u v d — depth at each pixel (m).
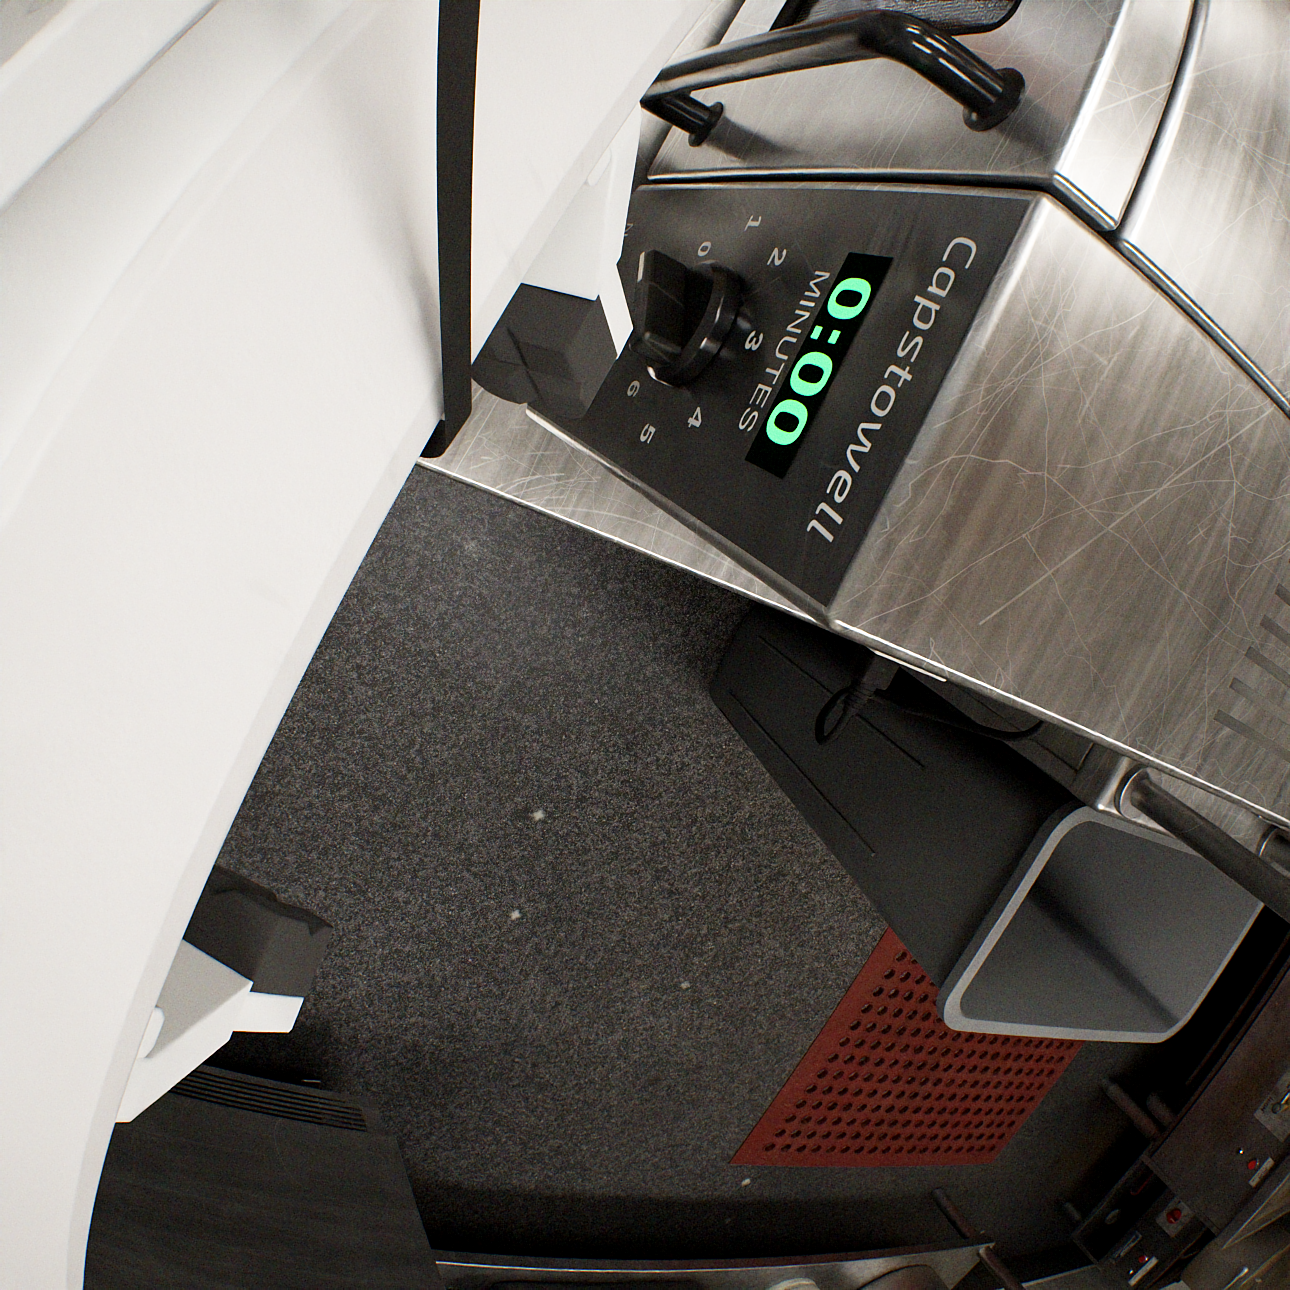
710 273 0.359
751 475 0.314
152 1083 0.090
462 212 0.069
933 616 0.272
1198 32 0.237
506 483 0.540
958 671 0.283
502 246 0.086
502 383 0.143
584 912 1.791
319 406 0.072
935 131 0.287
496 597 1.529
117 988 0.069
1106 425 0.271
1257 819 0.916
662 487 0.360
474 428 0.524
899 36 0.248
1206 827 0.735
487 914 1.723
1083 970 1.364
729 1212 2.284
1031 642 0.289
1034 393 0.259
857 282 0.297
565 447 0.545
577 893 1.771
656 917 1.851
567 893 1.764
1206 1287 2.300
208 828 0.076
